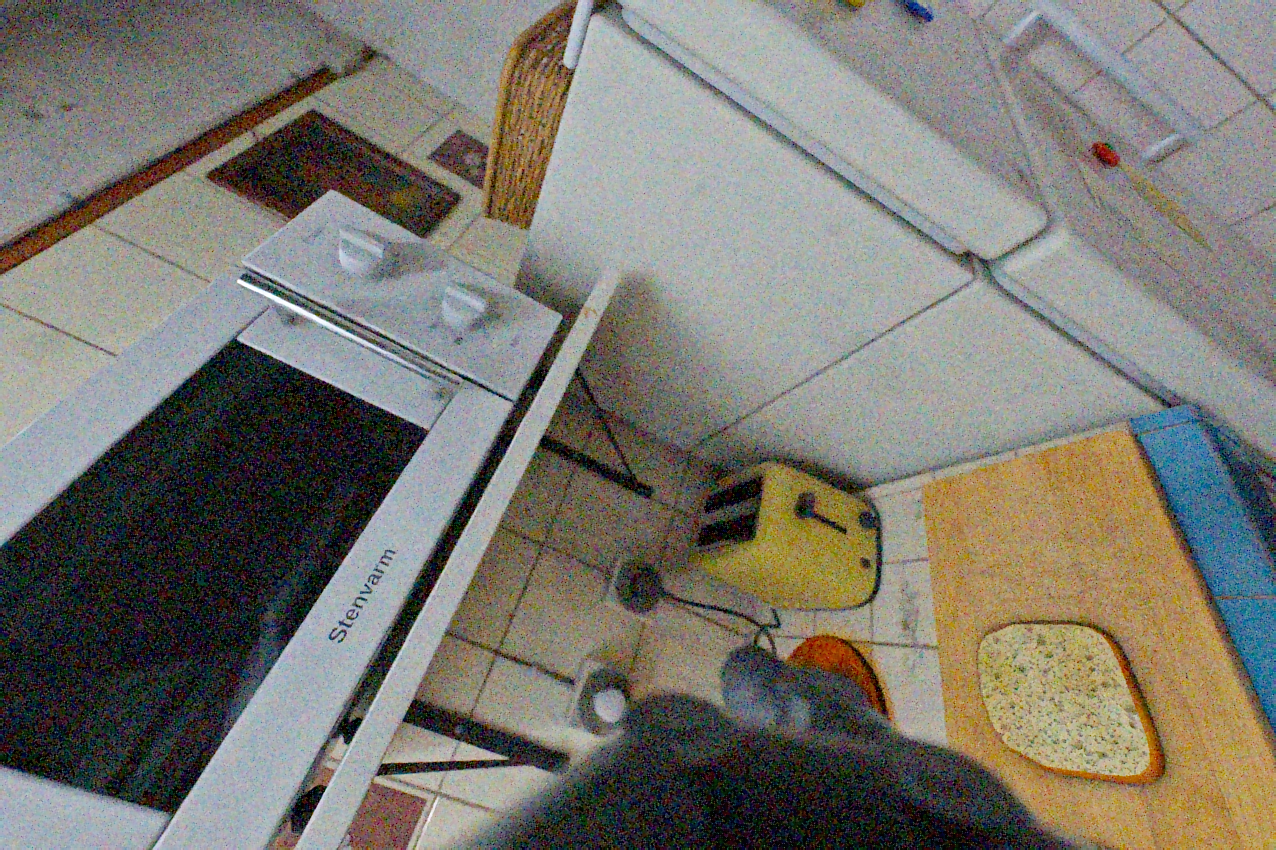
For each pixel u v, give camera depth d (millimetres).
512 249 926
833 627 620
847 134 339
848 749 60
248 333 331
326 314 317
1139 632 344
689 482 852
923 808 51
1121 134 727
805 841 52
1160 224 511
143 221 671
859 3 374
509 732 580
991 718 390
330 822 227
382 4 929
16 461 255
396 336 375
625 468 811
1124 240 409
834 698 93
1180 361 397
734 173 390
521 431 357
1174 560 346
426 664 270
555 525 718
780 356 553
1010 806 51
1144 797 305
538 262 556
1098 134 615
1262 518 344
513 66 475
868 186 375
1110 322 389
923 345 471
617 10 347
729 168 388
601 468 784
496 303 427
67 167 661
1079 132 562
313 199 788
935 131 328
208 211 715
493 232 926
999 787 54
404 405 353
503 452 736
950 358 474
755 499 619
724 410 685
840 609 608
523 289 607
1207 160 719
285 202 759
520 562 673
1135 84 620
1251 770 274
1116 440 416
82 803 214
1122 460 405
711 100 351
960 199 350
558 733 600
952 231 372
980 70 484
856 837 51
